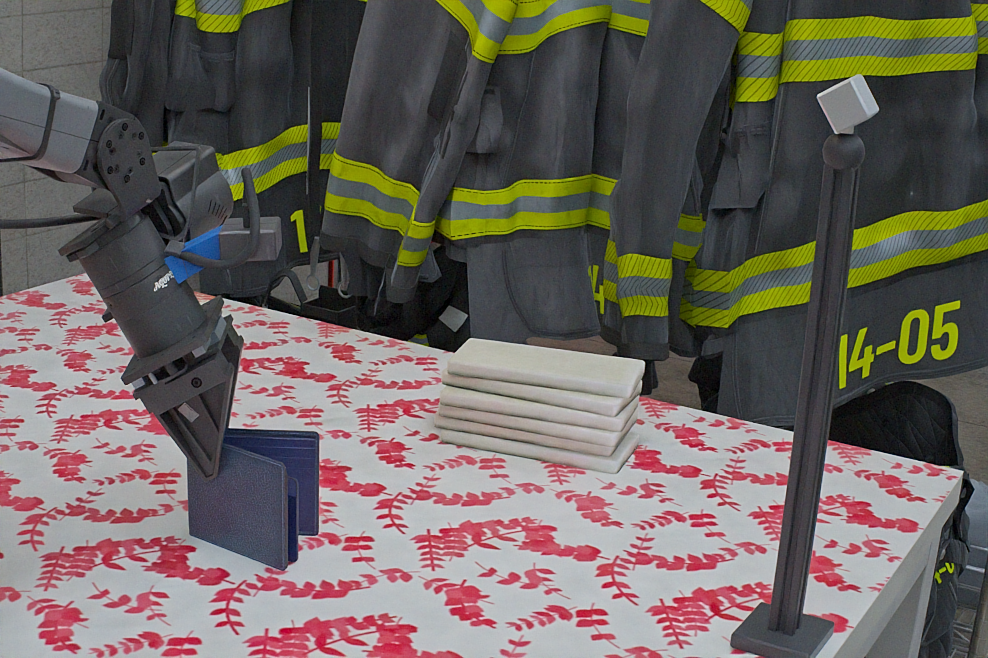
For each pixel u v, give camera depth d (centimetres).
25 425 133.0
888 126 173.3
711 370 263.6
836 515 122.3
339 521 116.9
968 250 175.8
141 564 107.1
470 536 115.4
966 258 176.6
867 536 118.3
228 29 208.4
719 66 164.4
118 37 203.9
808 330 93.1
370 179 192.1
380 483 124.8
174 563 107.7
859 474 131.6
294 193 220.1
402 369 154.8
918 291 177.6
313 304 215.1
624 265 171.2
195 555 109.2
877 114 172.8
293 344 161.2
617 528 118.2
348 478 125.5
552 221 191.5
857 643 105.1
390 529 115.9
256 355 156.8
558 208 191.0
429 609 103.1
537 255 192.4
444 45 182.2
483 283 190.8
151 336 103.4
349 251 198.8
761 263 175.3
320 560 109.8
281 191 218.5
